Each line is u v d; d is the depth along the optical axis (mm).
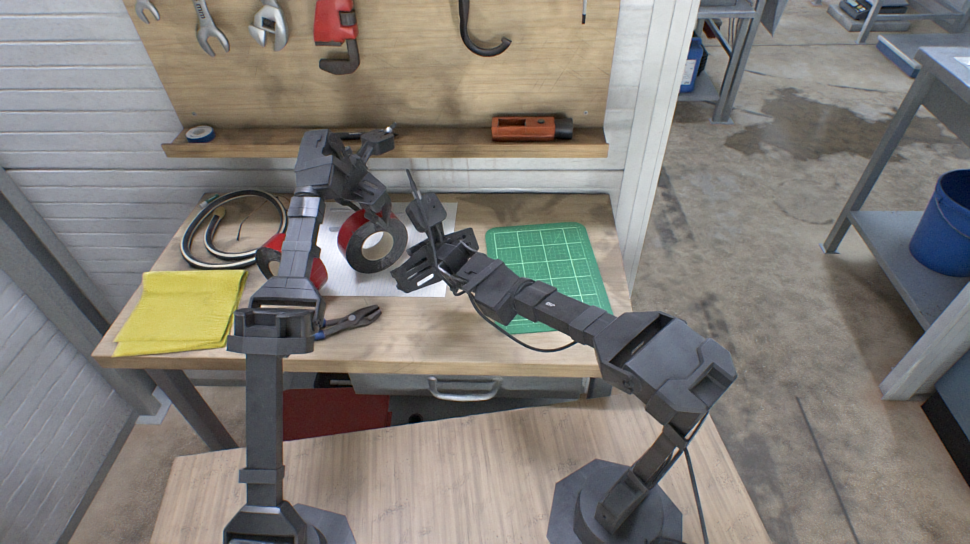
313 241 803
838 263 2290
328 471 931
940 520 1543
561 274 1072
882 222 2121
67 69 1108
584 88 1058
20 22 1044
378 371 961
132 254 1481
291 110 1119
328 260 1123
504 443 959
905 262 1960
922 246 1922
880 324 2051
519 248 1130
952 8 3805
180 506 895
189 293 1056
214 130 1150
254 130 1146
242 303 1043
